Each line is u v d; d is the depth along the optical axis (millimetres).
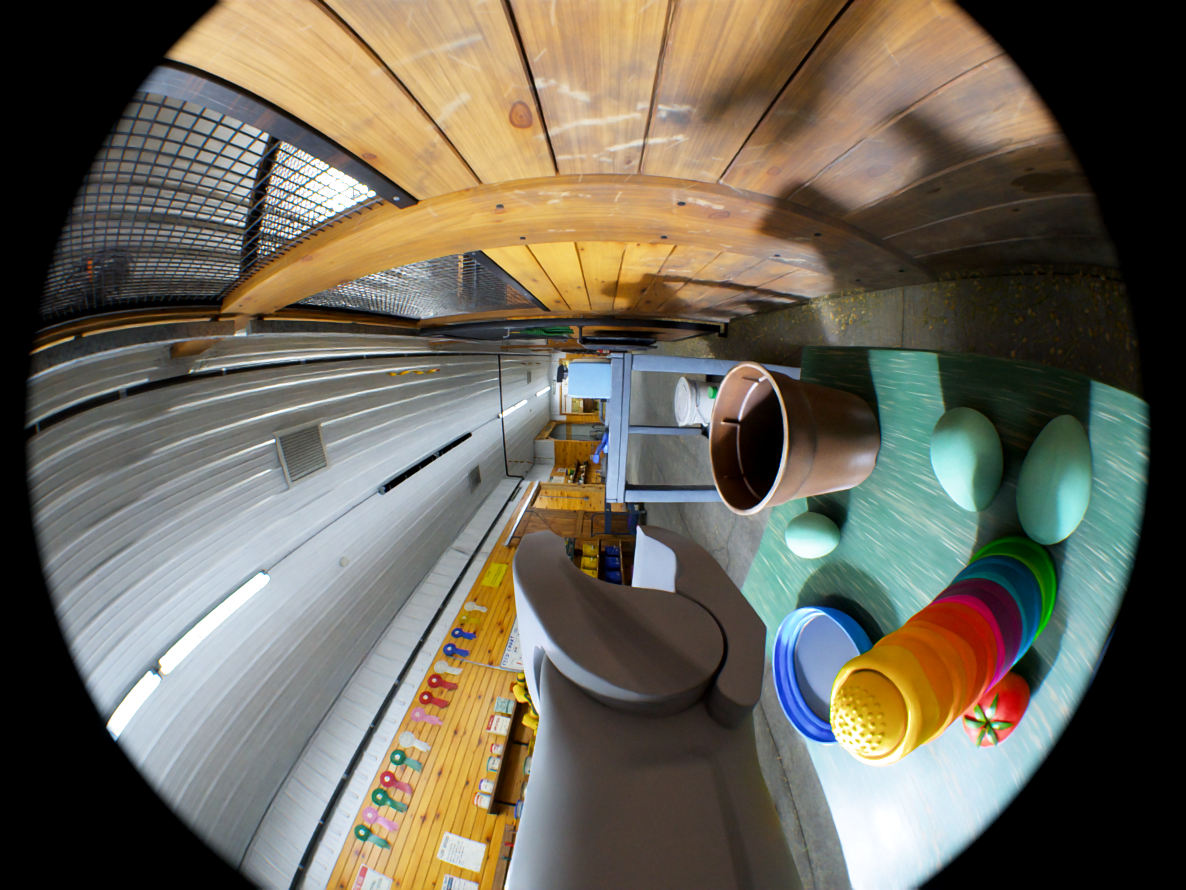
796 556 309
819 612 227
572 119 205
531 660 81
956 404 103
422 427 3693
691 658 52
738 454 322
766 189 289
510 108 179
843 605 202
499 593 3441
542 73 134
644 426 1567
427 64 94
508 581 3691
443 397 4282
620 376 711
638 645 58
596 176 323
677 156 261
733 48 79
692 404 1232
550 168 304
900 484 161
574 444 10690
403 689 1803
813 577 265
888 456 179
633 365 702
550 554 110
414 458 3523
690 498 800
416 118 161
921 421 140
